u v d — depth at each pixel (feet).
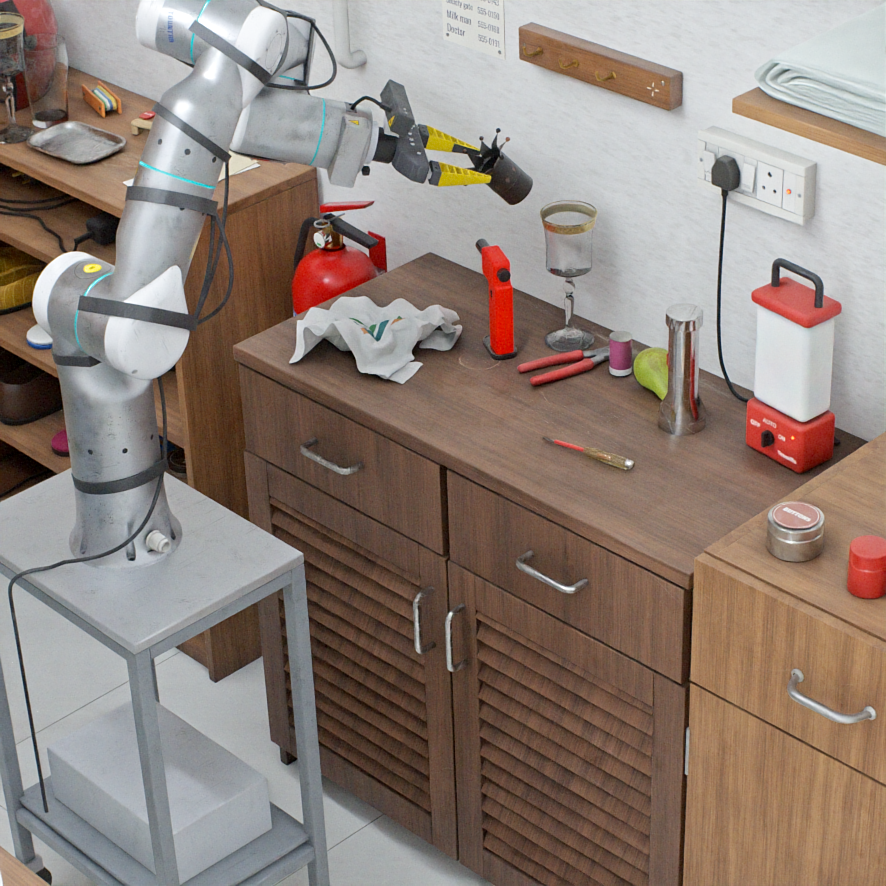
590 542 10.196
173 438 12.963
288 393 11.427
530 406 11.008
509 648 10.964
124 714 11.778
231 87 9.723
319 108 10.743
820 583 9.252
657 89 10.588
